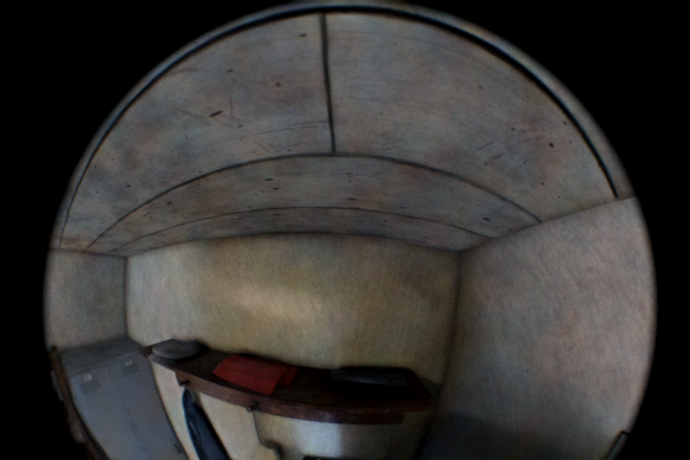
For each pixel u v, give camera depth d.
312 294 0.620
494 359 0.390
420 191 0.278
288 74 0.061
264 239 0.599
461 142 0.132
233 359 0.513
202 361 0.500
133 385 0.437
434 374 0.656
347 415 0.638
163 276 0.592
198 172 0.180
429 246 0.614
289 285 0.615
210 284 0.606
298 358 0.638
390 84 0.076
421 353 0.647
